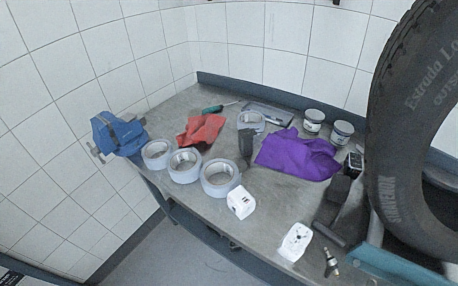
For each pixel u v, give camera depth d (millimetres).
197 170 532
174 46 892
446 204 325
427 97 154
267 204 478
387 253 278
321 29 555
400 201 253
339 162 568
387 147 228
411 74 159
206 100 906
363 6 421
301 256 370
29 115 451
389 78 189
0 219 413
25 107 430
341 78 621
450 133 430
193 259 1153
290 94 782
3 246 427
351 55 546
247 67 852
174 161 572
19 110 414
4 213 426
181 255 1173
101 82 657
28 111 444
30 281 540
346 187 427
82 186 734
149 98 905
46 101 491
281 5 579
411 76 160
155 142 619
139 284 1006
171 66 936
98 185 813
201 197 504
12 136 415
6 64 331
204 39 886
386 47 234
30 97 435
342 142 604
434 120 162
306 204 468
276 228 427
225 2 691
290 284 836
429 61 134
